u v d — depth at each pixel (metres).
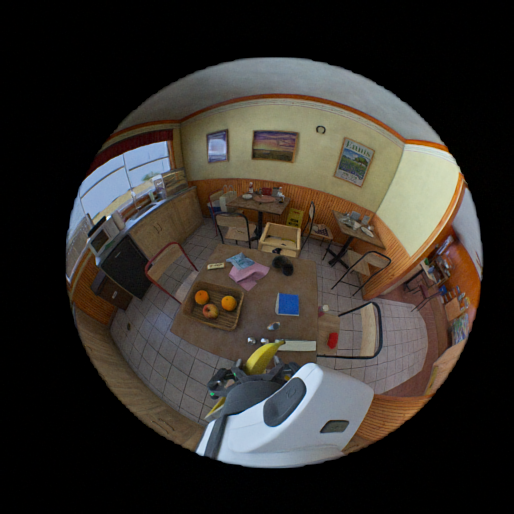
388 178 0.915
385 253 1.150
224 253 0.763
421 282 1.793
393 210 0.992
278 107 0.624
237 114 0.728
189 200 1.554
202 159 1.350
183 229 1.657
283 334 0.476
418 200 0.530
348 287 1.539
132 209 0.827
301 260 0.793
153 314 0.916
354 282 1.610
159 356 0.623
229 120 0.805
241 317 0.509
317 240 2.206
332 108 0.471
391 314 1.221
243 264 0.709
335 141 0.866
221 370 0.119
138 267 0.883
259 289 0.620
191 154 1.248
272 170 1.434
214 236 1.981
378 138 0.548
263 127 0.909
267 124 0.866
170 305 1.065
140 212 0.949
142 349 0.568
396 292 1.520
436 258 1.914
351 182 1.225
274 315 0.534
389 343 0.910
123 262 0.640
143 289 0.980
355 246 2.004
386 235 1.155
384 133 0.431
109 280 0.508
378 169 0.903
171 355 0.693
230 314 0.507
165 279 1.276
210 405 0.442
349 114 0.456
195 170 1.525
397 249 0.931
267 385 0.069
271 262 0.754
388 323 1.124
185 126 0.740
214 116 0.708
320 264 1.787
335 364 0.849
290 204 1.820
